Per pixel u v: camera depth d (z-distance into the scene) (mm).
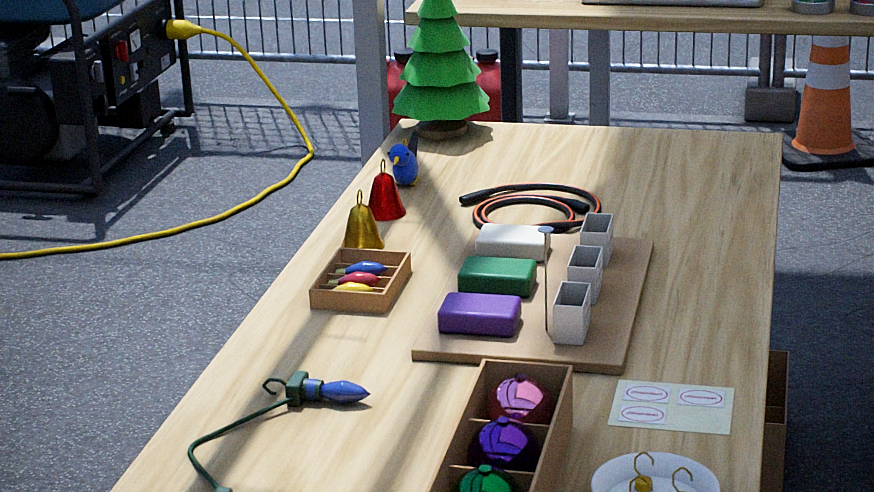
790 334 3124
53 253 3649
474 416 1274
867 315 3192
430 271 1634
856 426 2774
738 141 1982
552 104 4425
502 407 1257
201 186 4042
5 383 3046
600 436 1302
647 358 1431
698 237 1693
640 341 1464
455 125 2042
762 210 1760
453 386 1394
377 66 2122
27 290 3461
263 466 1276
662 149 1964
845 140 4047
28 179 4139
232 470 1272
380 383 1404
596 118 2923
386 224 1761
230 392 1398
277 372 1431
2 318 3328
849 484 2597
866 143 4104
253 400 1383
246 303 3355
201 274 3509
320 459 1283
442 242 1706
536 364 1300
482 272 1538
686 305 1534
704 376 1395
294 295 1589
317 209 3859
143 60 4197
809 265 3436
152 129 4347
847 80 4004
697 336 1470
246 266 3542
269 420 1348
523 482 1176
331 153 4247
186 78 4448
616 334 1453
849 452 2692
